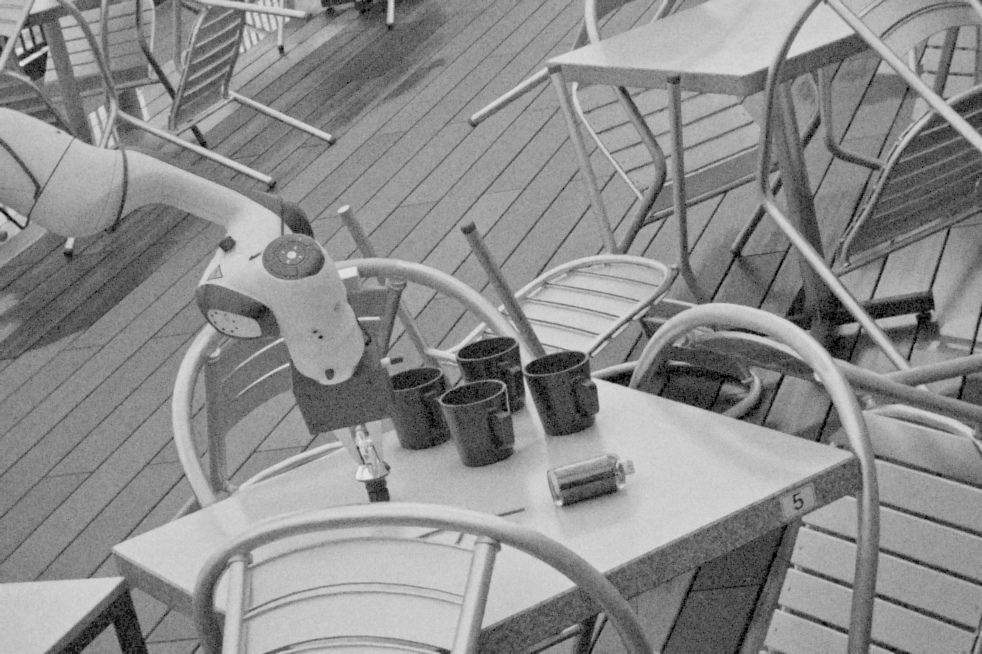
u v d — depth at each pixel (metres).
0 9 8.299
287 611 2.857
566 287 5.559
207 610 3.008
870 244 5.329
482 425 3.309
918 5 5.112
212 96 8.842
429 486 3.310
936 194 5.343
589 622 3.775
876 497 3.105
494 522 2.805
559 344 5.354
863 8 5.081
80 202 2.978
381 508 2.828
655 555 2.948
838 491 3.074
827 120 5.997
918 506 3.463
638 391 3.476
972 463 3.376
